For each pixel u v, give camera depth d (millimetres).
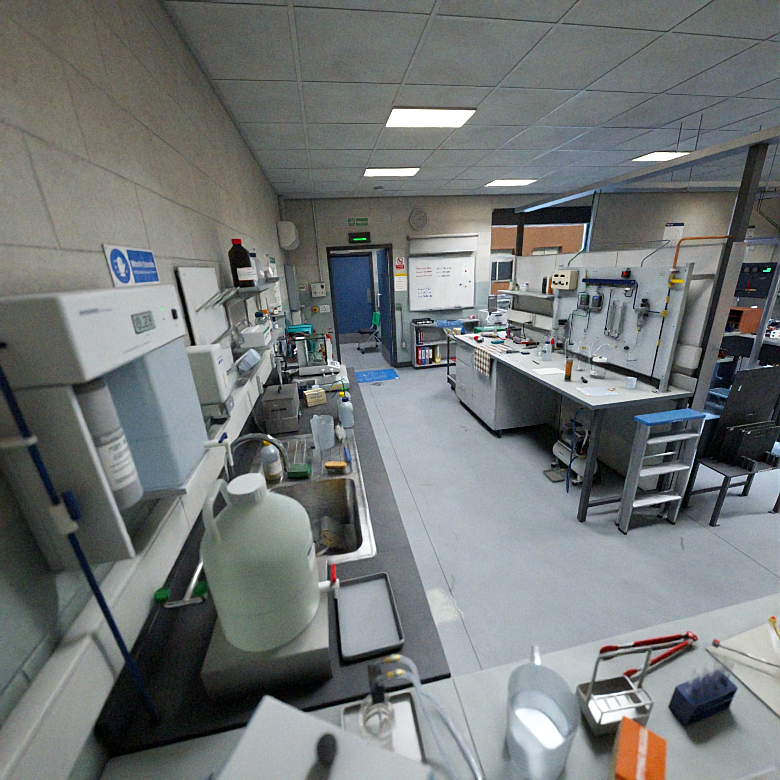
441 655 801
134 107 1043
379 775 352
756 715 660
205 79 1846
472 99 2306
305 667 743
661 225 6363
